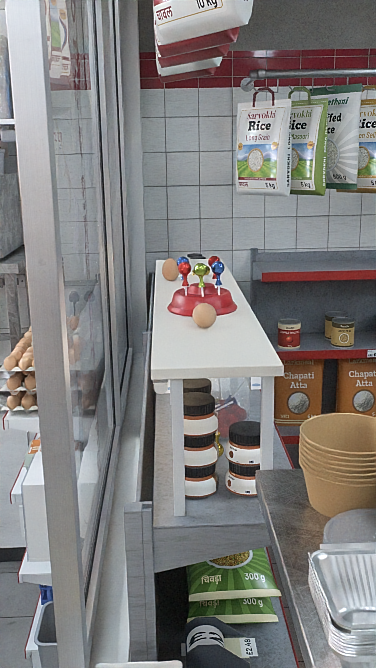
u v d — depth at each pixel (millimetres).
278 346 2974
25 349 2241
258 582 1312
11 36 874
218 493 1146
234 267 3158
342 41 2912
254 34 2894
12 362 2088
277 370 1005
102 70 1847
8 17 868
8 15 867
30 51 879
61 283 985
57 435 1022
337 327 2932
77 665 1132
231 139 3006
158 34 1636
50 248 947
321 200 3089
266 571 1340
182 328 1222
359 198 3091
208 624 1223
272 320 3205
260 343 1117
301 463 870
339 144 2512
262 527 1057
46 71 903
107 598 1372
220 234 3116
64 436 1023
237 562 1352
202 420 1093
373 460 807
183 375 1003
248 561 1357
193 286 1343
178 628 1340
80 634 1116
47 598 2585
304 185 2539
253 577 1318
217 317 1297
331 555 635
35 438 2590
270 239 3129
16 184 2957
